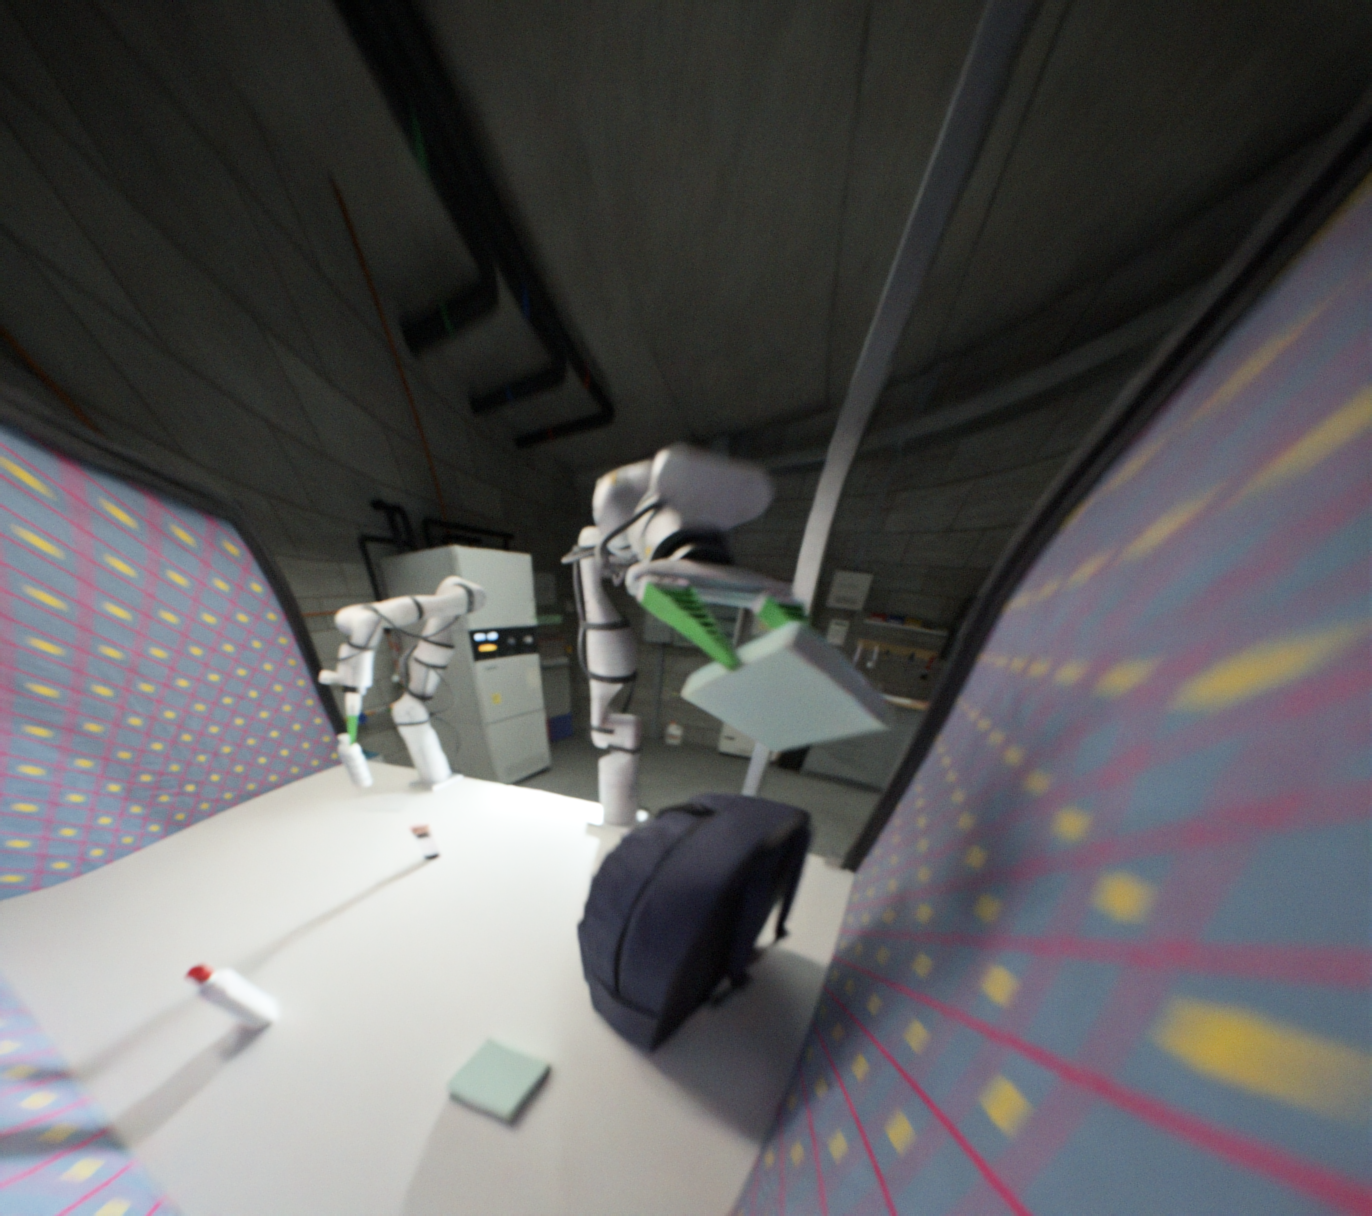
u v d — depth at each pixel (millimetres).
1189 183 1362
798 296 1388
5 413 646
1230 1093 77
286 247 1292
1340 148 302
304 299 1318
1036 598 345
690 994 474
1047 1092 128
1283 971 79
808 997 657
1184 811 117
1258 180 1397
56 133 1080
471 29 1112
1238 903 91
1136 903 126
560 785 2994
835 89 1137
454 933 751
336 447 1412
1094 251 1421
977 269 1393
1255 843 94
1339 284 243
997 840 280
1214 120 1287
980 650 497
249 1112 459
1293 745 99
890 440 1659
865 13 1086
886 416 1704
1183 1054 88
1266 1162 70
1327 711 99
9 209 1041
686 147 1179
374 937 736
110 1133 408
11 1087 397
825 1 1074
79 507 700
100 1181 343
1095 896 152
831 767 3097
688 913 345
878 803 788
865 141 1188
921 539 1924
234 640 927
